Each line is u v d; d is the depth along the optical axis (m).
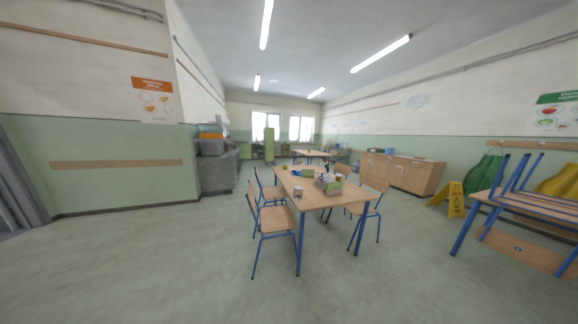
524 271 1.195
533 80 1.704
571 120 1.511
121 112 1.575
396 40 2.150
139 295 0.912
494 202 1.062
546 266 0.839
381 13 1.696
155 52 1.526
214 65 3.197
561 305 0.952
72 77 1.384
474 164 2.179
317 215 1.911
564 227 0.847
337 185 1.064
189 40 2.061
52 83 1.351
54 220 1.582
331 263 1.198
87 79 1.421
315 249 1.338
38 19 1.228
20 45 1.233
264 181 3.188
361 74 3.355
